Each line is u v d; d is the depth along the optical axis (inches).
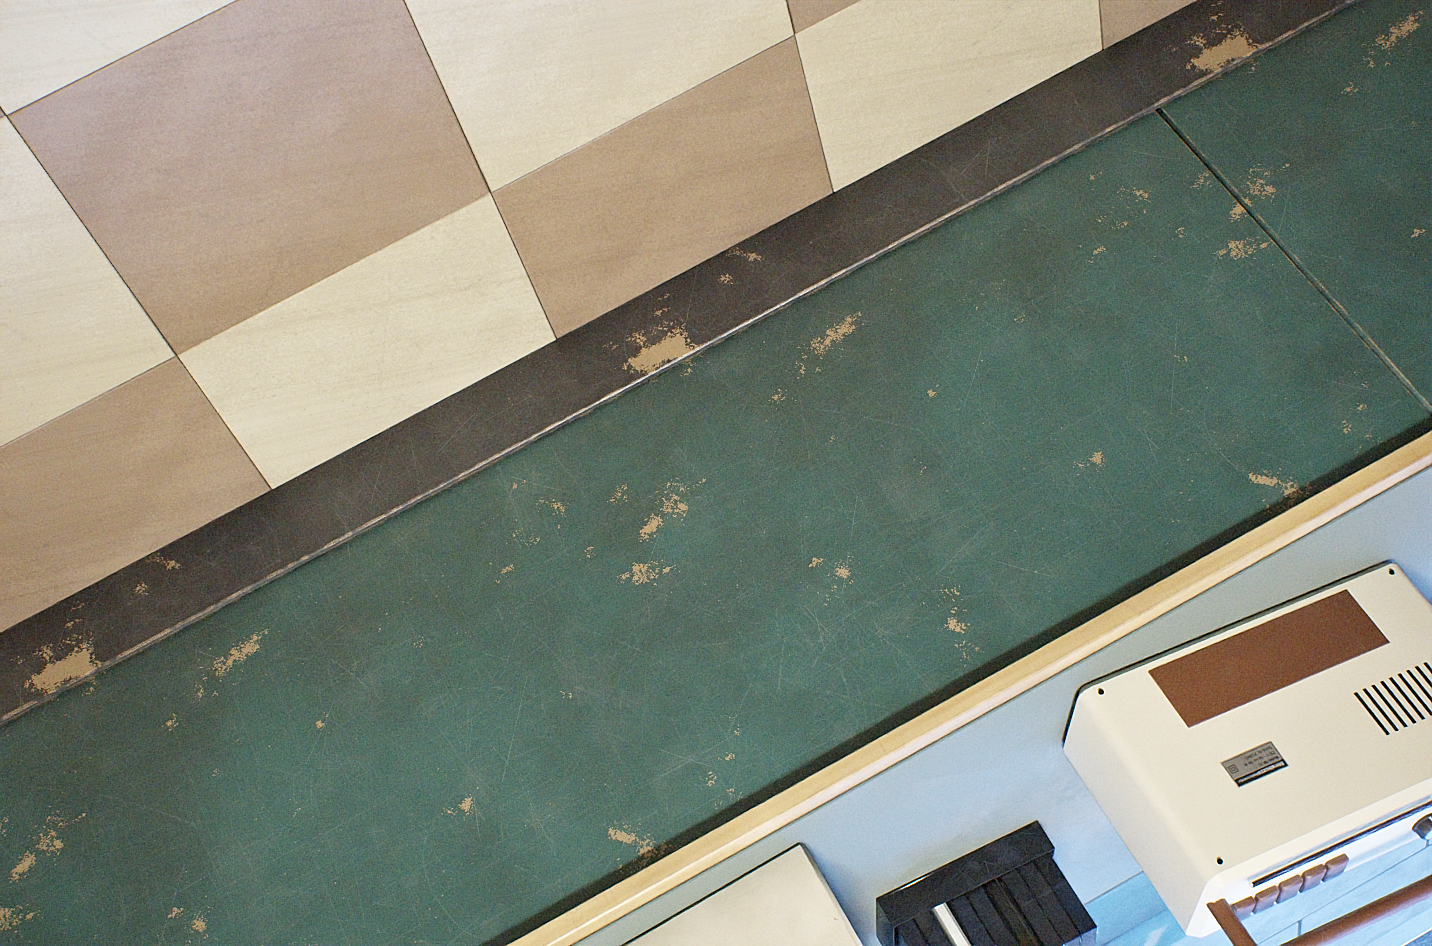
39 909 70.93
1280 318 73.61
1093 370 74.01
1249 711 68.84
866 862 71.96
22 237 64.81
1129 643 68.93
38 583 76.12
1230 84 79.62
